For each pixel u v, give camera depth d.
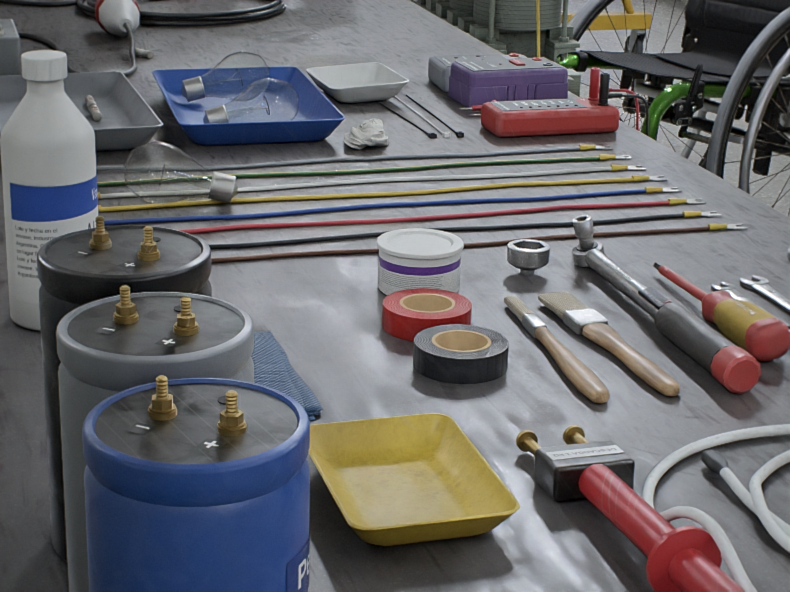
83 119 1.157
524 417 1.058
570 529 0.912
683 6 7.835
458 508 0.926
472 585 0.850
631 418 1.061
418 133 1.779
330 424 0.987
